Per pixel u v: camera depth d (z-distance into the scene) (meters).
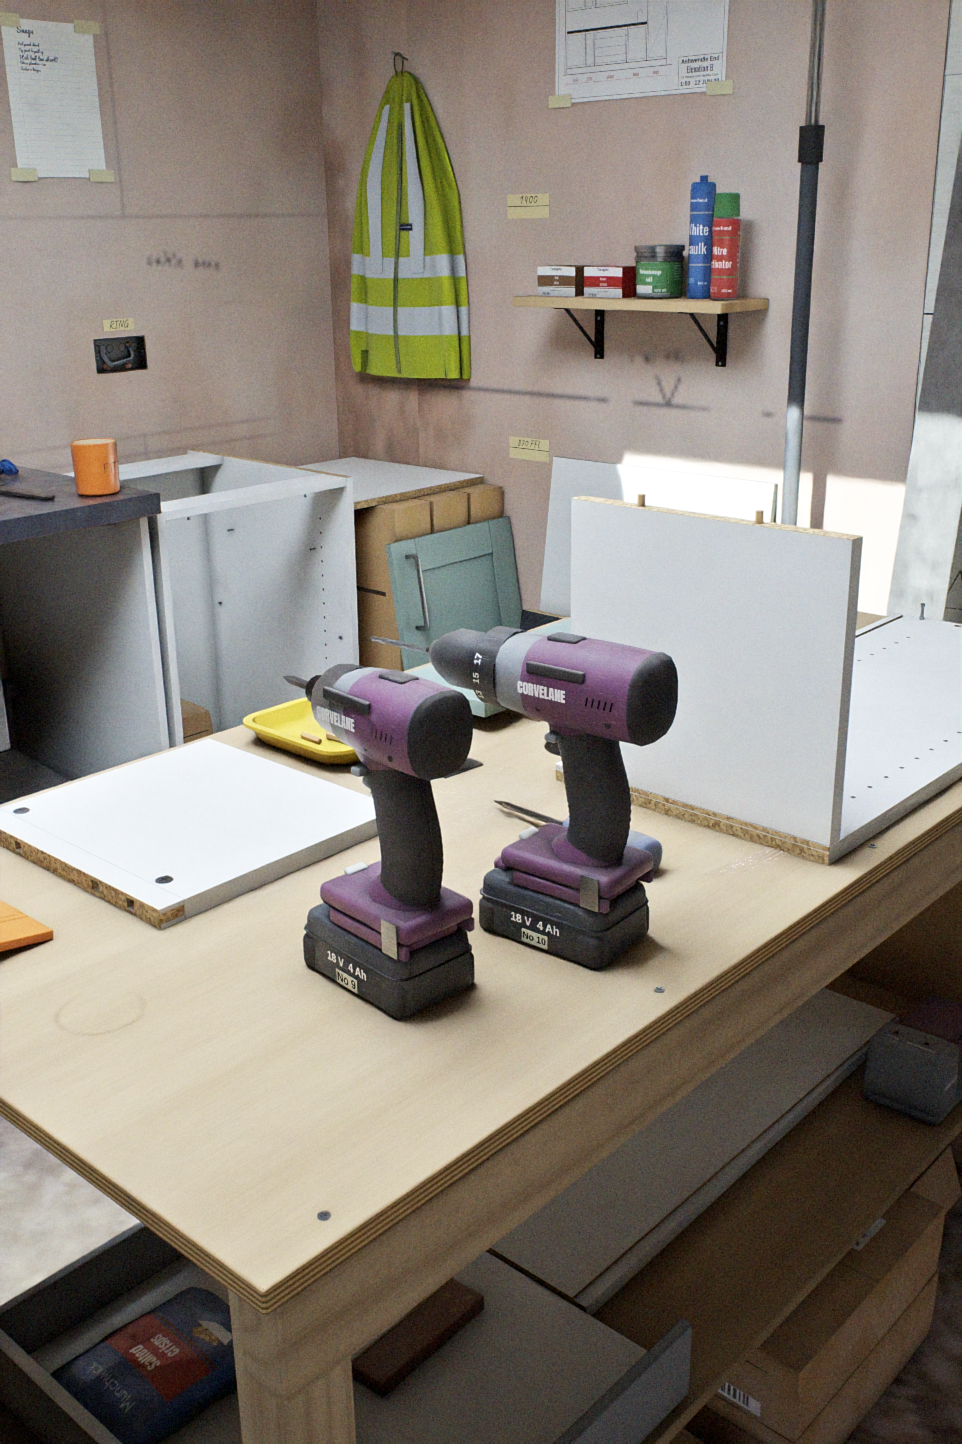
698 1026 1.019
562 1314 1.424
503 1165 0.869
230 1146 0.839
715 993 1.023
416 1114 0.866
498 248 3.156
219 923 1.107
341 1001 0.993
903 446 2.629
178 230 3.187
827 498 2.764
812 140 2.451
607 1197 1.590
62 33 2.881
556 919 1.037
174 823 1.249
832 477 2.745
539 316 3.127
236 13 3.178
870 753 1.385
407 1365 1.344
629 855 1.042
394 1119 0.862
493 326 3.224
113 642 2.771
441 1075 0.905
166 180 3.137
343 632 3.098
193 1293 1.427
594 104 2.889
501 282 3.175
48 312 2.994
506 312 3.188
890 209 2.529
